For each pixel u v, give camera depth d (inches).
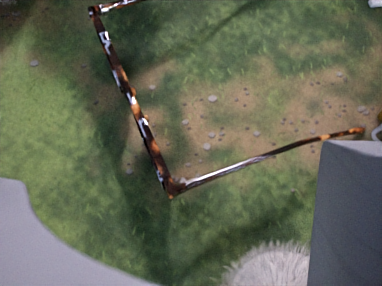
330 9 15.66
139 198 13.28
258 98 14.44
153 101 14.39
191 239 12.86
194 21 15.47
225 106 14.34
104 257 12.67
